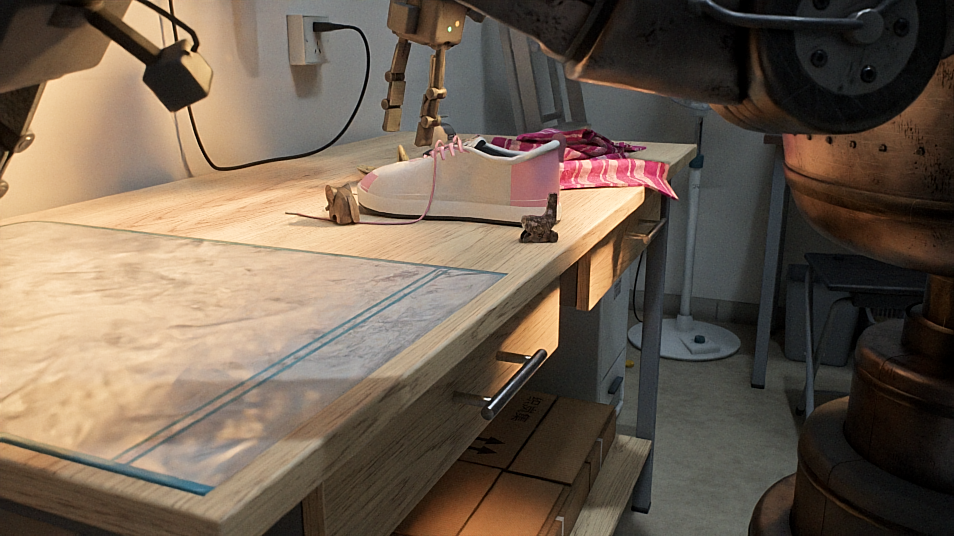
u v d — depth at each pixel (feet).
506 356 2.518
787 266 9.305
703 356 8.518
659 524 5.683
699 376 8.161
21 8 1.115
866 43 1.254
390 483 1.944
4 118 1.479
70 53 1.308
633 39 1.303
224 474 1.279
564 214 3.160
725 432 7.003
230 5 4.253
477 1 1.335
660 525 5.671
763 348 7.750
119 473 1.284
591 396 6.413
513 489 4.564
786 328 8.495
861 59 1.289
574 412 5.494
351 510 1.781
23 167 3.245
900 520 2.451
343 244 2.710
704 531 5.601
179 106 1.314
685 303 8.924
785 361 8.532
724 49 1.318
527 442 5.086
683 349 8.637
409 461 2.029
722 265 9.594
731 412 7.376
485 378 2.466
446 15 3.457
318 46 4.830
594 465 5.054
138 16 3.699
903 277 6.176
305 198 3.491
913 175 2.097
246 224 3.006
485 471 4.749
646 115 9.496
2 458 1.336
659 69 1.337
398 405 1.645
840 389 7.851
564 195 3.540
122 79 3.654
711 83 1.355
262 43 4.524
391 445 1.927
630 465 5.306
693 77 1.347
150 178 3.870
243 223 3.022
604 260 3.746
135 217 3.129
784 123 1.366
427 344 1.823
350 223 3.017
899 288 5.935
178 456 1.335
